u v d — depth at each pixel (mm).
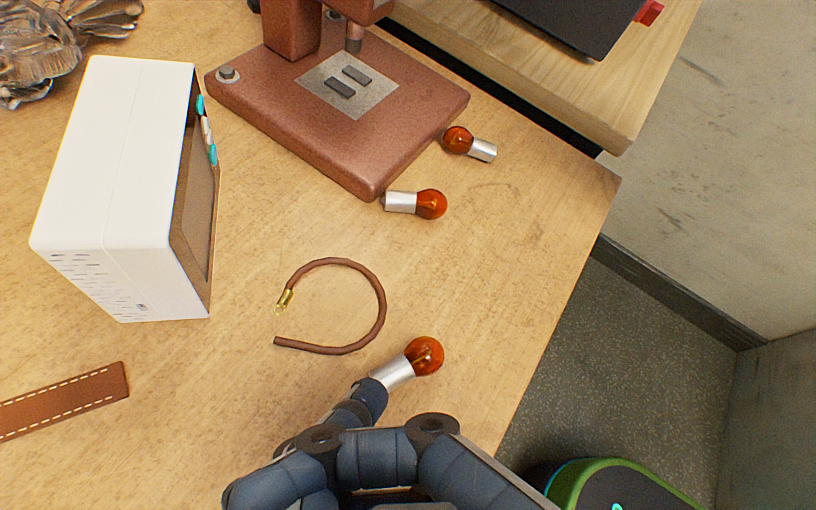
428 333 253
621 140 373
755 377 1158
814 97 778
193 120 201
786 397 1036
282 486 107
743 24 763
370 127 302
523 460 978
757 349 1215
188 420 202
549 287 290
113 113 178
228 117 304
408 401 230
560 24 392
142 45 322
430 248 285
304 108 298
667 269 1229
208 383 212
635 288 1320
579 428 1047
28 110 270
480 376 247
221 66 292
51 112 273
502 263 292
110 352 210
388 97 323
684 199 1053
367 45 351
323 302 248
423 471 112
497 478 98
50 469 181
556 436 1024
